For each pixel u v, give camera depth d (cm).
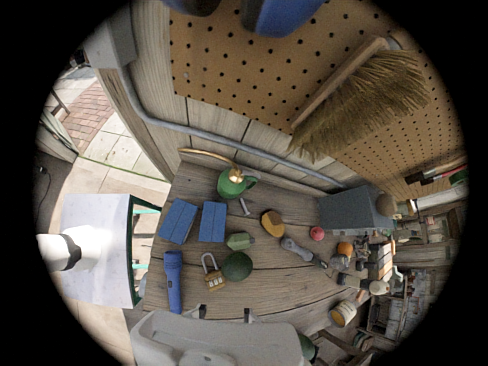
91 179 74.9
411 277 85.5
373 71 5.5
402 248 66.3
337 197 41.3
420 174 17.7
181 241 23.3
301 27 7.0
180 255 23.6
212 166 35.6
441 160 13.1
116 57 7.3
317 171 36.8
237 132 26.2
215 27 7.7
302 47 8.9
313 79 12.0
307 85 12.9
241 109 18.1
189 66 11.8
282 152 30.8
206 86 14.7
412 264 106.4
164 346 5.0
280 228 36.4
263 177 38.4
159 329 7.3
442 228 73.8
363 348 78.0
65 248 12.6
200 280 25.4
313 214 46.2
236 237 27.2
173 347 5.6
